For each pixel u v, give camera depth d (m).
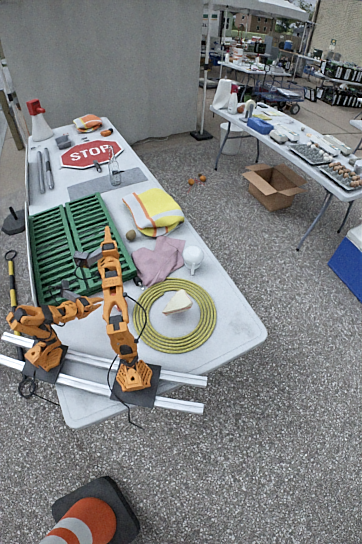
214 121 3.952
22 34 1.648
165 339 0.867
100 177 1.452
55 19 1.692
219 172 2.880
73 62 2.082
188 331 0.888
